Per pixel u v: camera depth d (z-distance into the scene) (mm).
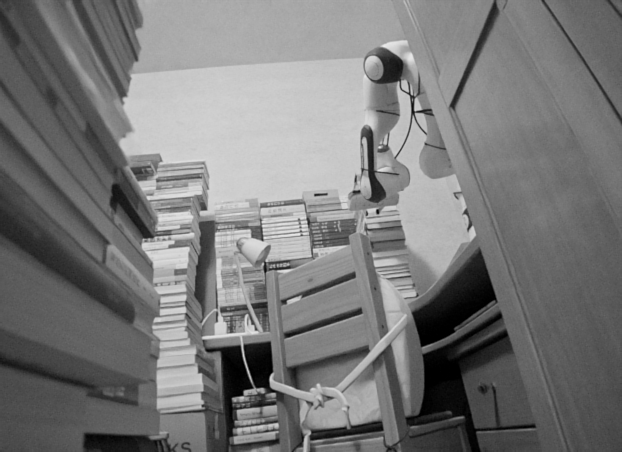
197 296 1860
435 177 1182
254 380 1722
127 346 196
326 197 2027
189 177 1837
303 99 2534
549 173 529
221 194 2187
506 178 635
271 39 2514
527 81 552
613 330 438
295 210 1978
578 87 447
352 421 965
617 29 379
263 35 2480
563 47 462
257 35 2474
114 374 186
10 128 157
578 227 484
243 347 1291
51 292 137
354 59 2728
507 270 646
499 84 624
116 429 327
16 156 165
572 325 508
